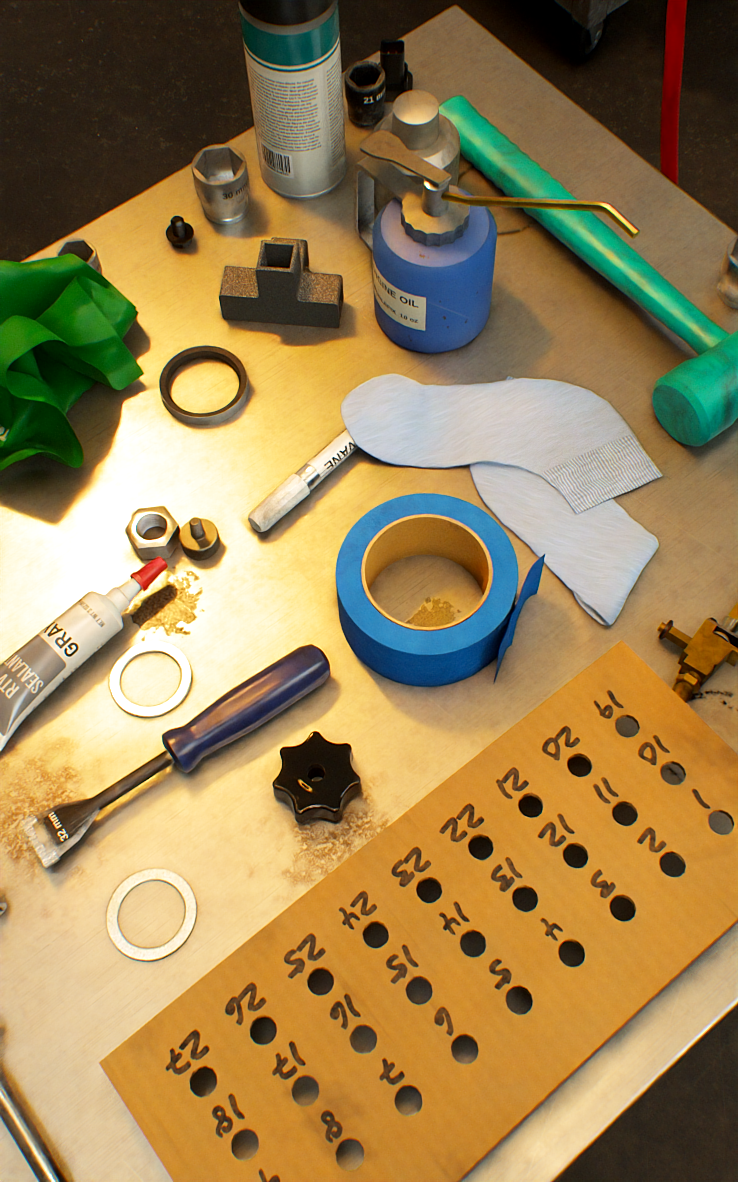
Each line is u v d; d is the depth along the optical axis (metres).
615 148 1.011
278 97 0.913
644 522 0.855
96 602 0.799
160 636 0.823
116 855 0.757
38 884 0.750
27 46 2.322
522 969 0.667
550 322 0.934
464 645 0.763
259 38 0.877
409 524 0.810
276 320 0.935
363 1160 0.629
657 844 0.696
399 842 0.699
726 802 0.707
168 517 0.845
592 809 0.706
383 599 0.832
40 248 2.109
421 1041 0.652
